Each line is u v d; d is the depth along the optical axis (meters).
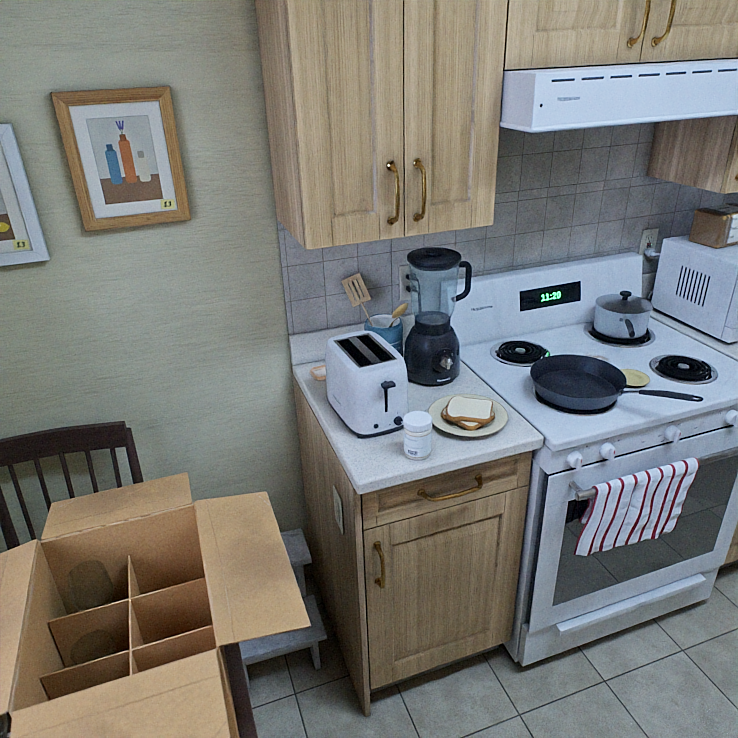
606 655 2.012
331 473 1.650
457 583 1.734
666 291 2.122
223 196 1.643
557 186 1.970
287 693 1.930
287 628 0.972
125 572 1.246
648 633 2.080
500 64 1.407
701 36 1.551
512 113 1.423
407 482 1.500
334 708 1.881
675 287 2.081
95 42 1.401
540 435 1.538
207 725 0.834
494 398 1.703
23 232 1.501
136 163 1.519
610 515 1.615
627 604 1.932
